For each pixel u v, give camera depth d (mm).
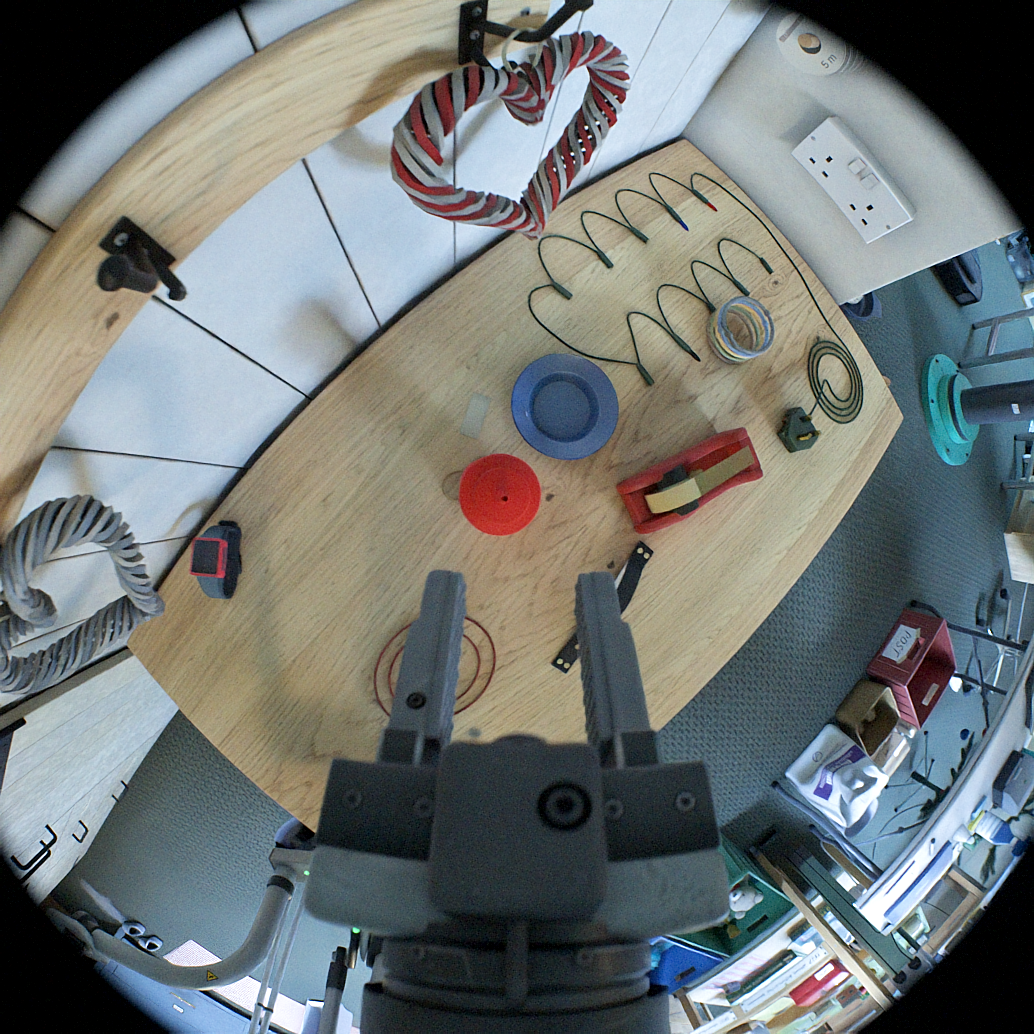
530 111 155
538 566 474
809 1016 806
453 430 452
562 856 53
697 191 446
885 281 386
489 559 468
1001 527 1538
